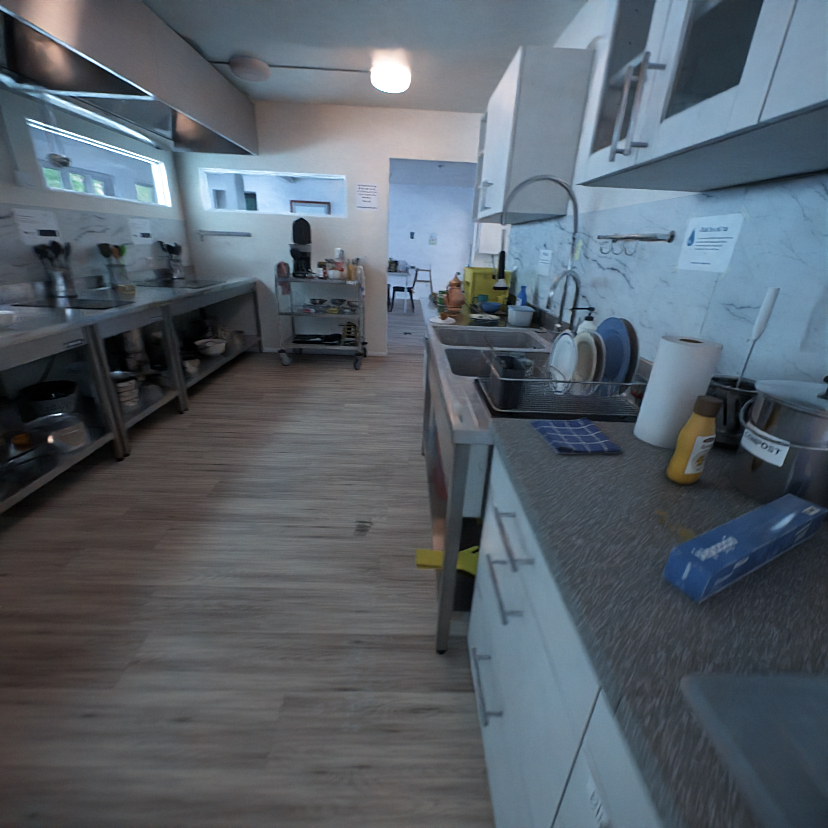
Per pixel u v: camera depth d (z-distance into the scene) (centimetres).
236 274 439.5
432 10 208.3
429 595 156.3
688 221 118.0
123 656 128.7
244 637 136.6
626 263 150.4
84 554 168.0
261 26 232.4
